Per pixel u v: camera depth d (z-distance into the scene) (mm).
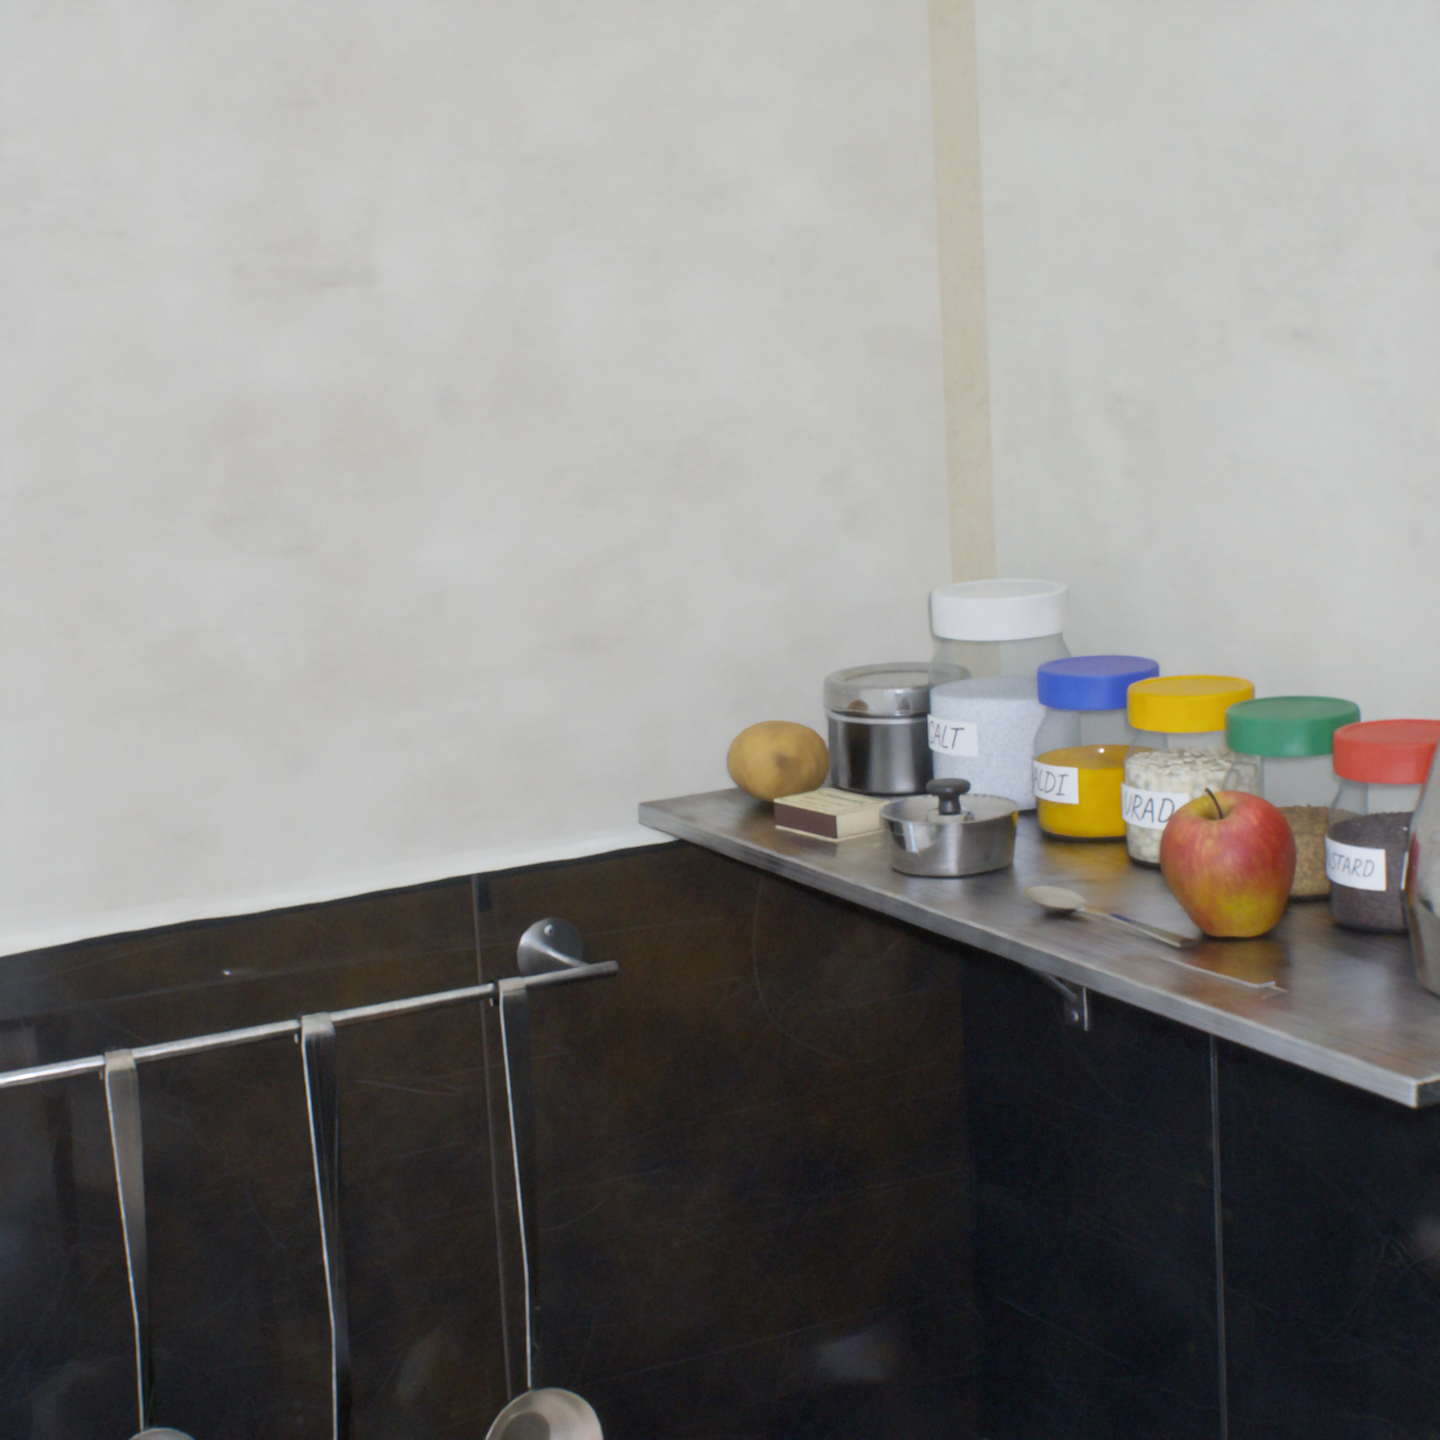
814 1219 1944
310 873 1770
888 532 1907
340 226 1728
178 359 1698
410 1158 1817
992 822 1615
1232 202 1647
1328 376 1598
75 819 1706
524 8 1759
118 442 1689
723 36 1816
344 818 1775
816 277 1863
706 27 1810
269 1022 1768
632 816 1855
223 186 1696
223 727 1736
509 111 1763
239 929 1753
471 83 1751
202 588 1721
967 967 1969
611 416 1816
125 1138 1672
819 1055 1930
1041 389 1821
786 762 1767
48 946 1705
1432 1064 1274
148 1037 1737
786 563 1879
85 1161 1731
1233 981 1404
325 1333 1808
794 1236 1940
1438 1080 1261
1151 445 1736
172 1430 1711
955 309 1889
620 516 1827
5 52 1636
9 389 1660
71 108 1655
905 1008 1953
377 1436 1832
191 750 1730
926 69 1877
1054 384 1809
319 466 1741
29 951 1701
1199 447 1699
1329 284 1588
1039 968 1483
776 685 1887
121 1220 1745
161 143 1678
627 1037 1870
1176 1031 1782
